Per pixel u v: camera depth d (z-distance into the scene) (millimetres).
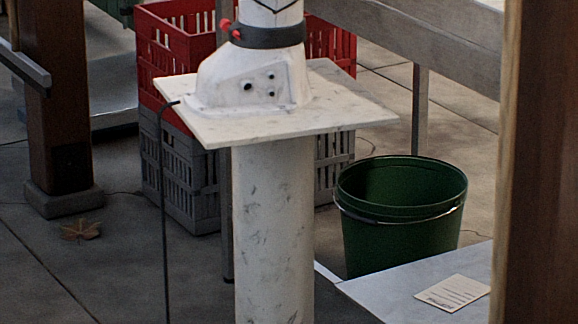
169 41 3926
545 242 2024
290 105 2439
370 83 4918
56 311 3420
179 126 3734
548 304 2052
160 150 2477
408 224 3309
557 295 2050
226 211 3478
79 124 3870
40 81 3618
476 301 3002
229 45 2448
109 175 4189
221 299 3475
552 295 2045
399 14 2613
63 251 3723
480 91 2492
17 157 4322
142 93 3905
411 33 2642
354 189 3547
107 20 5631
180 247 3743
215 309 3428
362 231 3362
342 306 3438
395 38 2692
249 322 2610
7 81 4969
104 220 3900
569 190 1994
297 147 2482
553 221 2004
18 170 4228
